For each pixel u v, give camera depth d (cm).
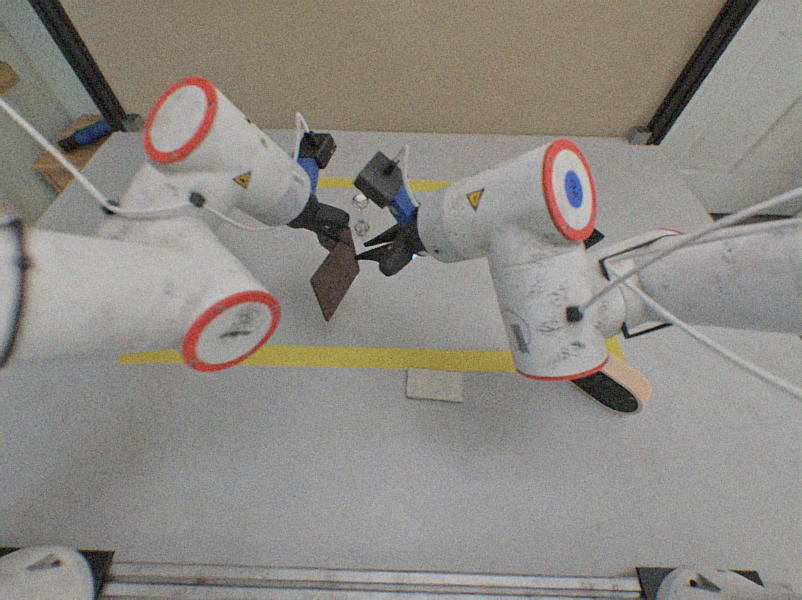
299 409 56.1
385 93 94.2
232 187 32.3
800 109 143.1
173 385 58.1
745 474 51.4
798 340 64.3
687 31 81.4
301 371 59.8
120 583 41.2
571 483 50.4
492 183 29.0
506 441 53.6
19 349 17.8
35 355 18.7
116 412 55.4
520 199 26.8
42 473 50.4
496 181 28.7
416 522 47.5
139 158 93.9
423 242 36.0
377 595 40.8
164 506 48.2
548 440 53.8
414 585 41.8
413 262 74.0
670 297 27.9
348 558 45.2
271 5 79.4
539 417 55.8
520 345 30.9
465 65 88.2
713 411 56.6
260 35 84.1
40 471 50.5
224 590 40.9
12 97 130.7
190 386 58.0
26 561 37.6
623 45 83.9
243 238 77.5
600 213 83.5
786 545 46.5
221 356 28.3
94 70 89.9
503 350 62.5
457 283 71.0
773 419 56.0
